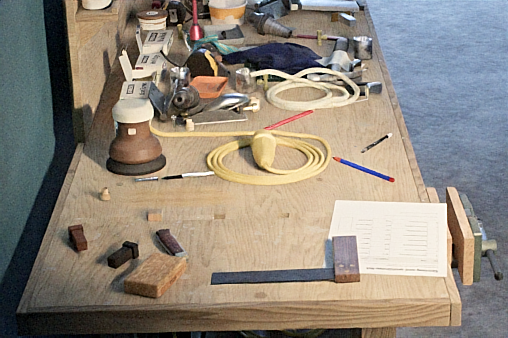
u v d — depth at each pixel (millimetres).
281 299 2023
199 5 3567
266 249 2193
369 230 2251
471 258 2230
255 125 2770
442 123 5177
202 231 2269
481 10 6761
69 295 2055
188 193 2429
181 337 3065
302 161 2567
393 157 2574
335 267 2085
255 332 3120
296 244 2209
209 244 2218
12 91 2318
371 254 2162
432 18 6643
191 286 2072
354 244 2161
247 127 2760
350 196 2396
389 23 6578
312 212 2333
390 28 6491
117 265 2138
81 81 2658
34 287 2085
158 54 3130
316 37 3368
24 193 2407
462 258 2244
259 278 2082
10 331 2251
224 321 2012
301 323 2013
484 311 3708
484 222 4279
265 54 3111
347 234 2238
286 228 2271
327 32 3429
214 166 2536
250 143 2649
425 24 6542
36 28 2576
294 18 3569
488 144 4946
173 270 2075
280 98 2933
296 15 3597
